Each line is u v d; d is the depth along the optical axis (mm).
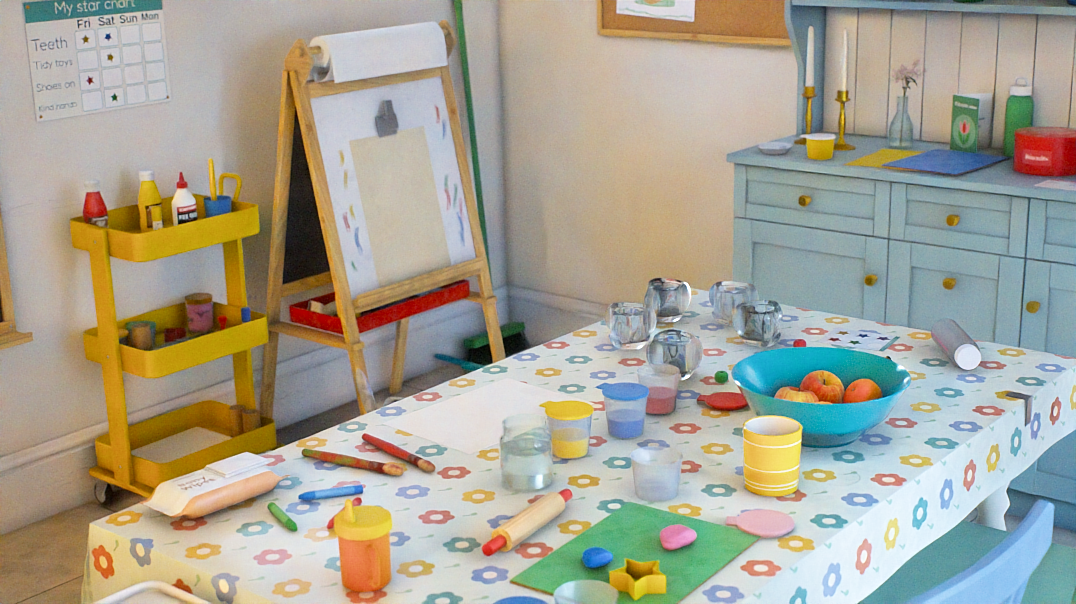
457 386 2623
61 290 3904
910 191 3715
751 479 2129
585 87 4898
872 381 2351
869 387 2335
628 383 2388
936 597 1543
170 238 3697
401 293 4196
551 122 5026
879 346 2777
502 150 5198
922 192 3695
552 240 5147
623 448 2319
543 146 5074
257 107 4317
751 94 4496
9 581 3595
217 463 2176
